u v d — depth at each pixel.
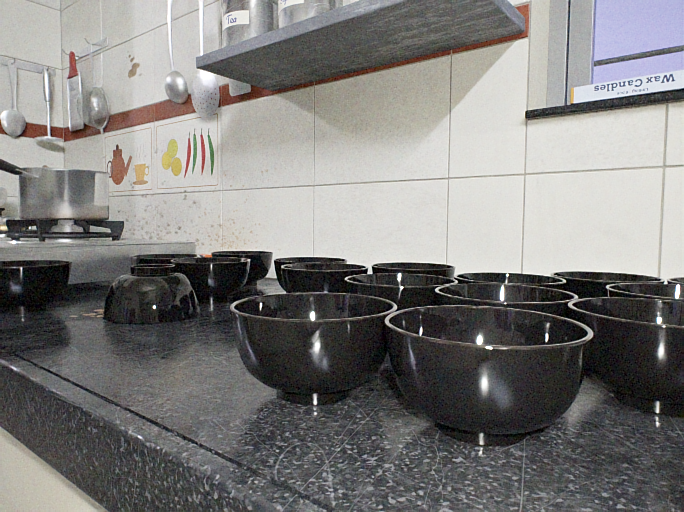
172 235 1.307
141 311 0.583
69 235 0.865
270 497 0.218
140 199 1.402
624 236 0.643
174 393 0.349
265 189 1.073
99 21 1.514
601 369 0.324
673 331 0.286
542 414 0.247
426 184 0.823
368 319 0.306
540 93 0.762
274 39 0.767
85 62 1.583
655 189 0.619
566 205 0.686
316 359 0.298
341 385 0.313
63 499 0.398
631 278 0.605
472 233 0.775
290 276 0.623
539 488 0.228
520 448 0.269
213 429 0.289
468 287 0.482
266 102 1.060
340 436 0.282
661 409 0.318
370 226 0.899
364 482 0.232
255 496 0.220
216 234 1.188
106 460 0.304
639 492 0.226
